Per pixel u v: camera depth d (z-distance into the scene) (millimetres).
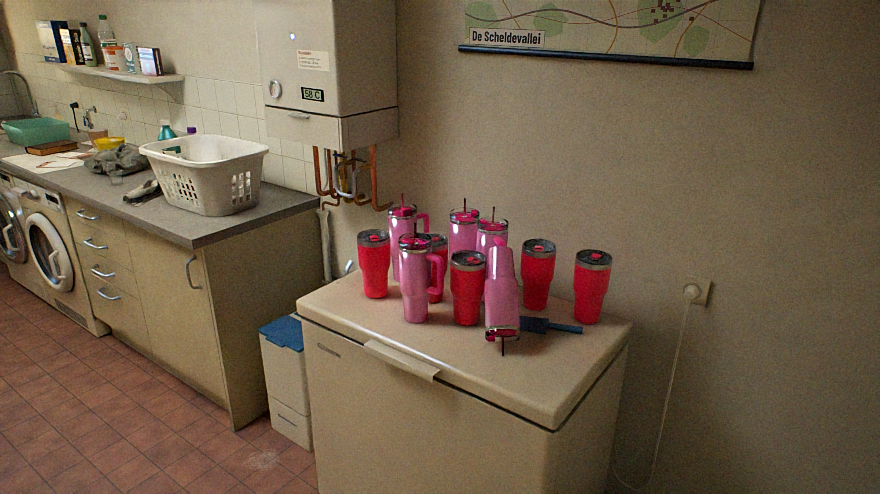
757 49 1365
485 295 1545
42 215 2977
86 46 3117
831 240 1399
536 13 1658
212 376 2404
